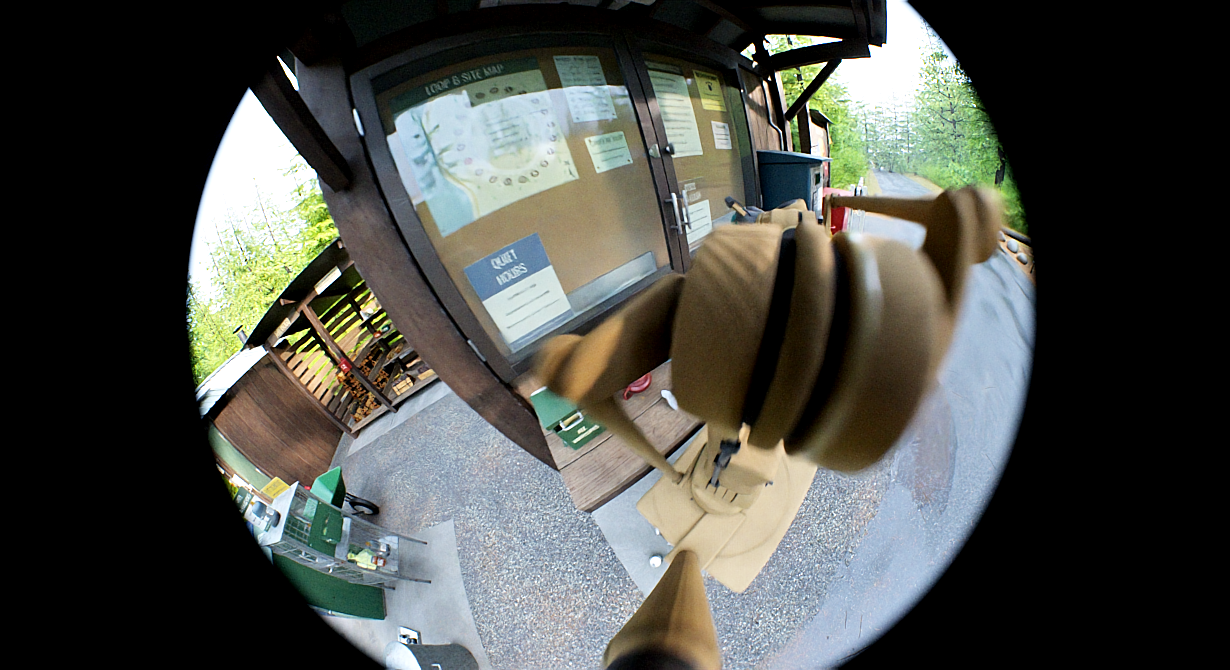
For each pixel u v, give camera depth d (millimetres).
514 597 554
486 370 549
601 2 288
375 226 293
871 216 3066
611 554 779
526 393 707
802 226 56
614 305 656
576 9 287
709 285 64
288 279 5192
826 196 214
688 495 390
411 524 905
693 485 333
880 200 70
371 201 270
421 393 2513
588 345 72
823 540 444
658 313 98
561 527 959
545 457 795
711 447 138
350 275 1917
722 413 65
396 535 620
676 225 678
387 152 232
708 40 503
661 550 744
